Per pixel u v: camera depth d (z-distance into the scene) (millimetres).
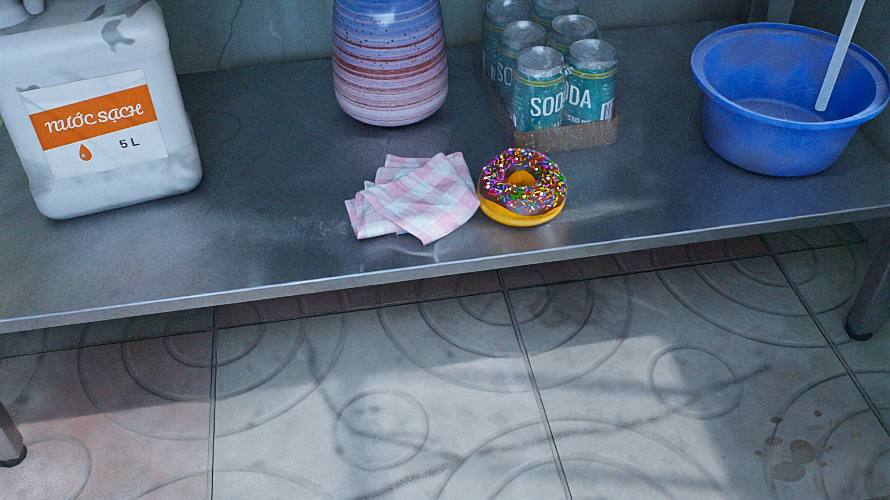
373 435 1017
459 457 992
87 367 1101
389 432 1020
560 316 1153
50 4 880
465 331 1136
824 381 1063
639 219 962
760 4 1265
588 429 1018
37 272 916
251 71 1213
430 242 931
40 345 1131
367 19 995
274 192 1010
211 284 898
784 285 1188
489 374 1082
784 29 1089
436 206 949
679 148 1060
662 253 1241
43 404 1059
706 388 1059
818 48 1070
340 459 993
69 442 1016
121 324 1156
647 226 953
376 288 1198
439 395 1059
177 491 965
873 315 1077
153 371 1095
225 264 920
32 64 842
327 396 1061
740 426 1016
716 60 1077
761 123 956
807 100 1104
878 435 1003
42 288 898
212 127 1112
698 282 1196
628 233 945
